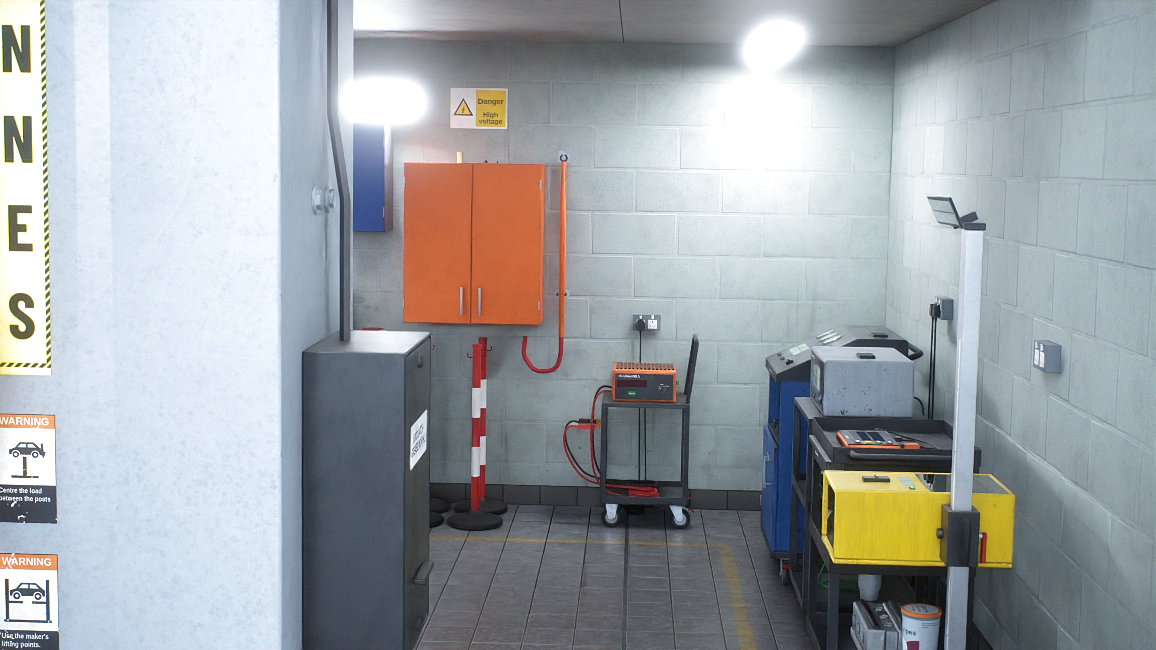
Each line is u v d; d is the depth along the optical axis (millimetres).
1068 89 4659
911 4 5788
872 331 6789
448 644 5761
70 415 956
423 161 7975
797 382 6521
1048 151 4873
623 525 7705
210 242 951
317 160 1056
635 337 8020
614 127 7916
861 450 4948
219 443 964
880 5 5842
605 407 7558
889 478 4553
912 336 7169
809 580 5562
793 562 6315
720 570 6879
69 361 952
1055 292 4757
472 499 7647
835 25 6698
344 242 1070
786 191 7911
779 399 7080
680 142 7909
